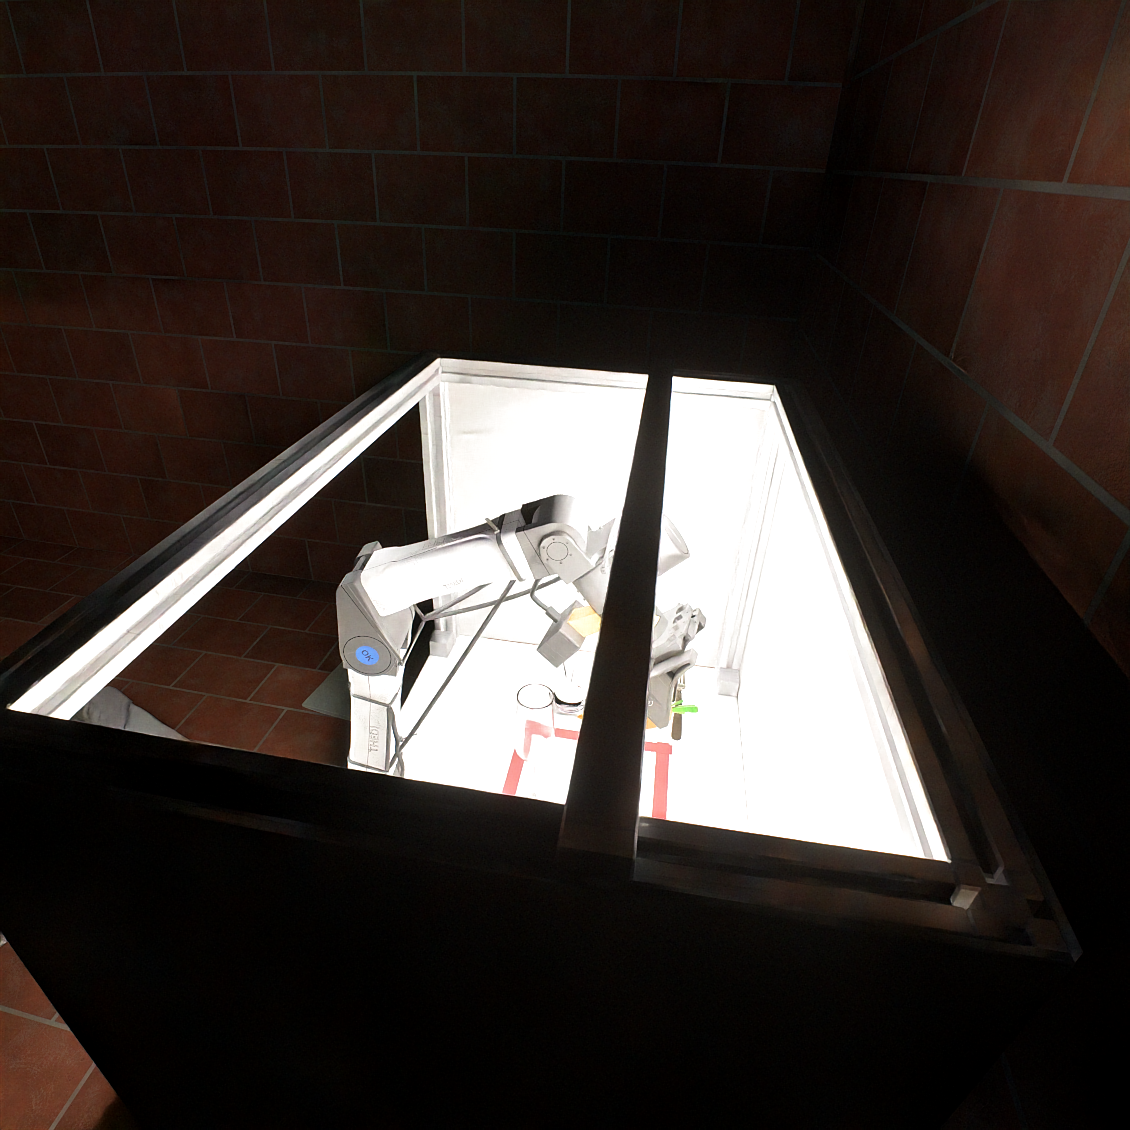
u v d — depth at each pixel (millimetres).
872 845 530
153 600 504
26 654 431
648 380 955
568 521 678
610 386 1064
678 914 307
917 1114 366
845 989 317
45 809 354
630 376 1049
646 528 575
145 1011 467
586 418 1136
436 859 318
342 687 2501
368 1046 432
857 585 539
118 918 402
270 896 358
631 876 310
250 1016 440
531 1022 380
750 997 332
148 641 504
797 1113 386
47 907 412
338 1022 422
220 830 335
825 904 304
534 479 1208
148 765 369
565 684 1256
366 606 724
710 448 1127
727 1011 342
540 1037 388
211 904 374
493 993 371
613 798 332
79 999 478
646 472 676
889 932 293
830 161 1904
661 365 1027
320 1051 449
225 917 378
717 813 1048
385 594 731
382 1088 463
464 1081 435
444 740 1159
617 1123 431
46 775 350
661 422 806
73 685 444
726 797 1075
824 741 693
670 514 1199
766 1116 394
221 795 344
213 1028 461
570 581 698
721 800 1070
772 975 320
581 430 1148
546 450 1177
